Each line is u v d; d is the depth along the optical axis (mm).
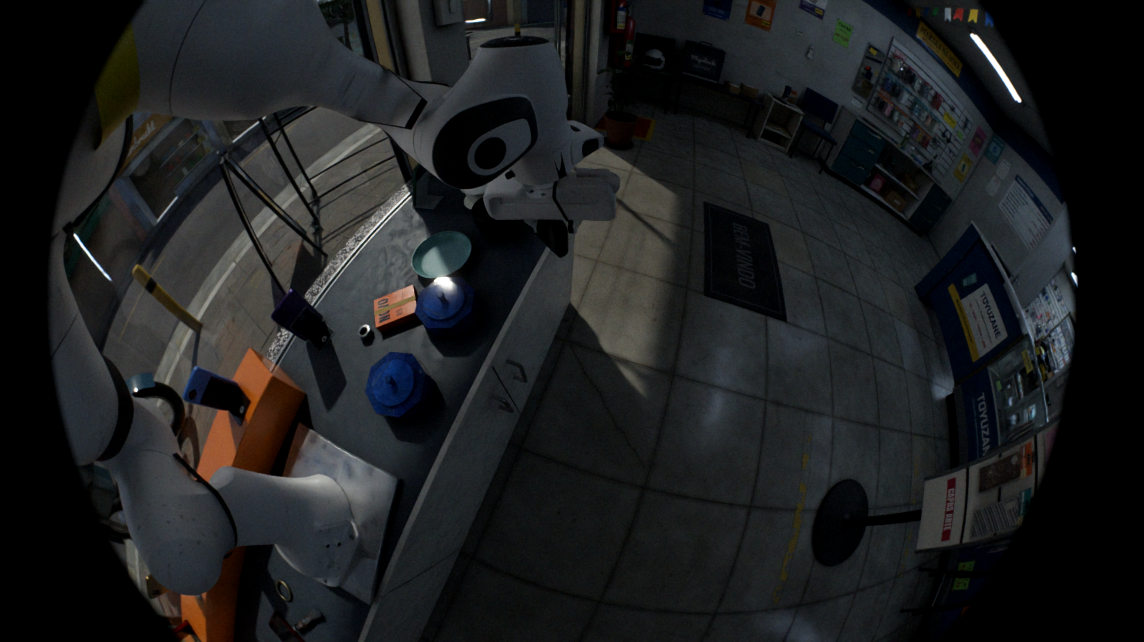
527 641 490
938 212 1468
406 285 605
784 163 2245
